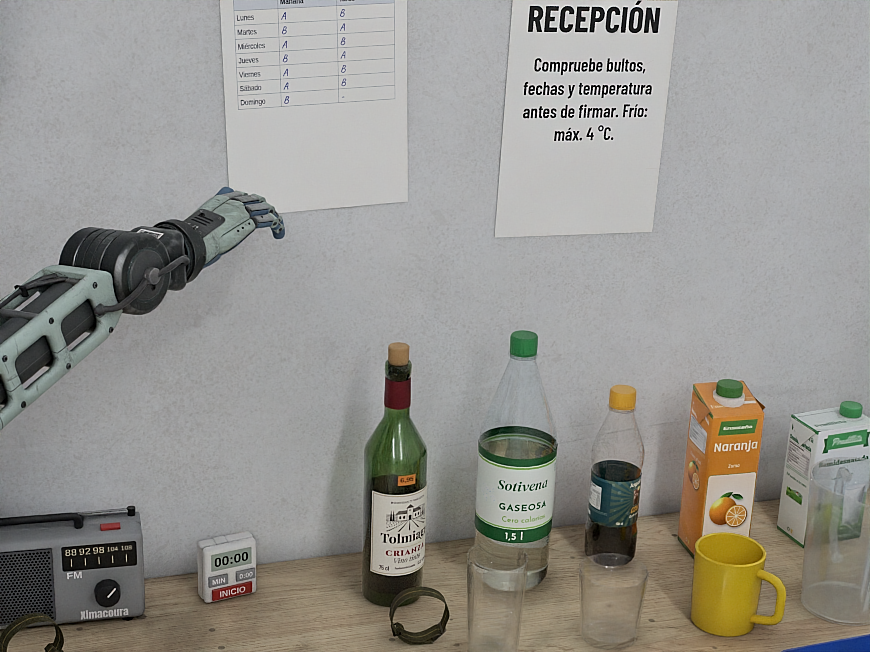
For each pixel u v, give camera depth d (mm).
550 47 1773
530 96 1786
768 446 2075
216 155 1695
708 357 1994
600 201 1863
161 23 1627
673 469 2038
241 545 1788
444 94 1754
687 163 1885
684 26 1819
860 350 2067
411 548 1777
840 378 2073
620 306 1925
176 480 1816
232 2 1640
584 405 1960
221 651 1700
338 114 1721
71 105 1627
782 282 1990
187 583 1836
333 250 1778
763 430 2063
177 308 1743
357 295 1807
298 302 1787
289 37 1673
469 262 1838
